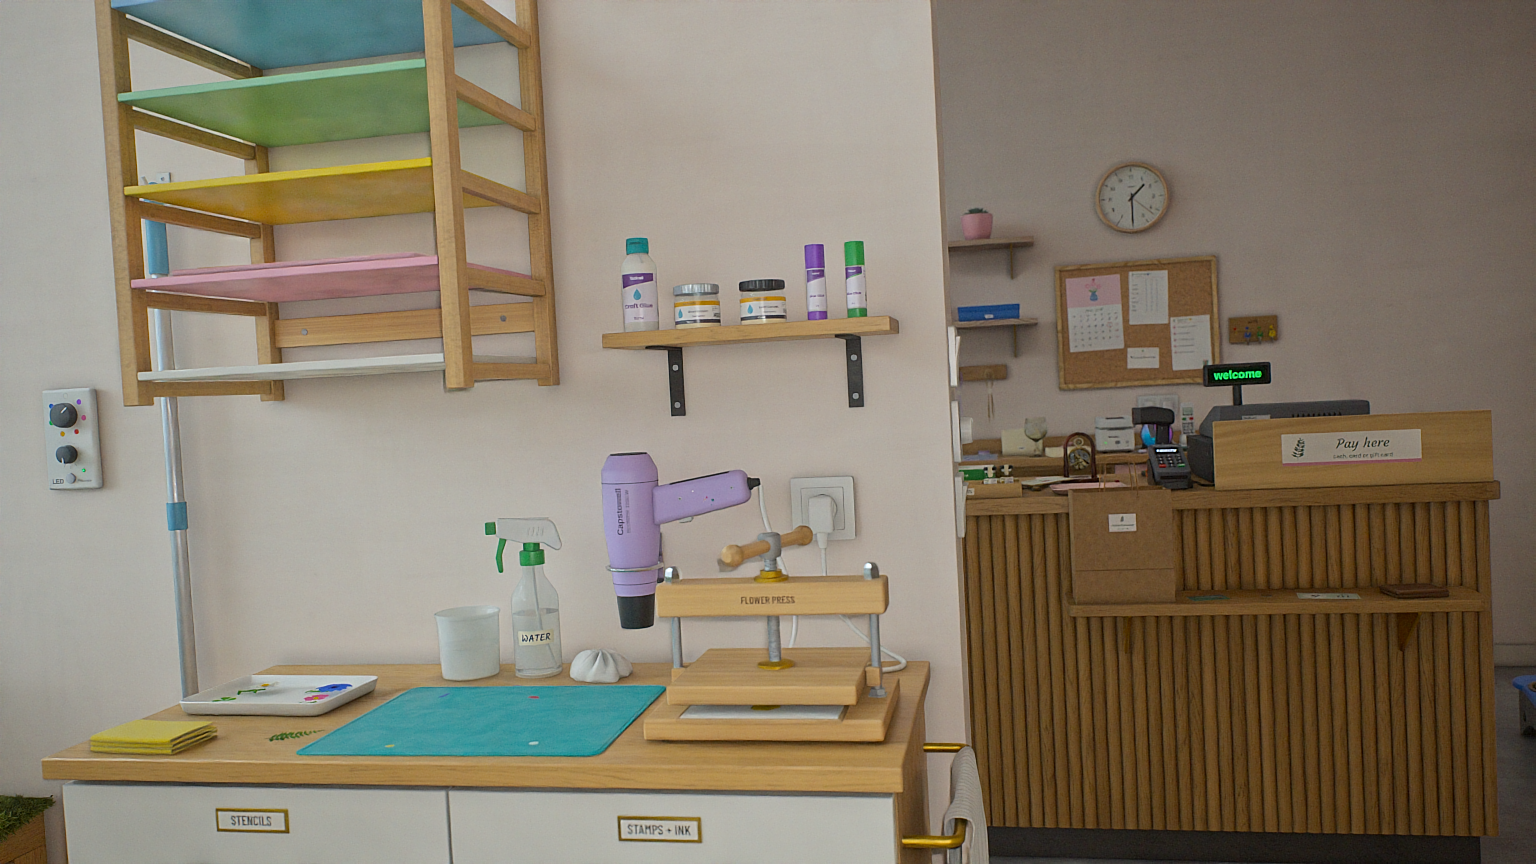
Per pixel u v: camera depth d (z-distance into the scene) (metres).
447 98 1.344
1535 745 3.693
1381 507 2.810
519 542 1.669
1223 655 2.893
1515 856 2.895
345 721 1.401
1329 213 4.682
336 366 1.383
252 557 1.752
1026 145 4.896
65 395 1.785
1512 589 4.616
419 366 1.463
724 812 1.178
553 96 1.629
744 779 1.157
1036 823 2.999
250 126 1.580
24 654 1.837
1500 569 4.621
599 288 1.629
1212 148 4.756
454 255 1.348
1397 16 4.602
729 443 1.604
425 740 1.297
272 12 1.466
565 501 1.653
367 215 1.672
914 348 1.549
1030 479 3.431
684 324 1.514
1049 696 2.981
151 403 1.458
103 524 1.799
